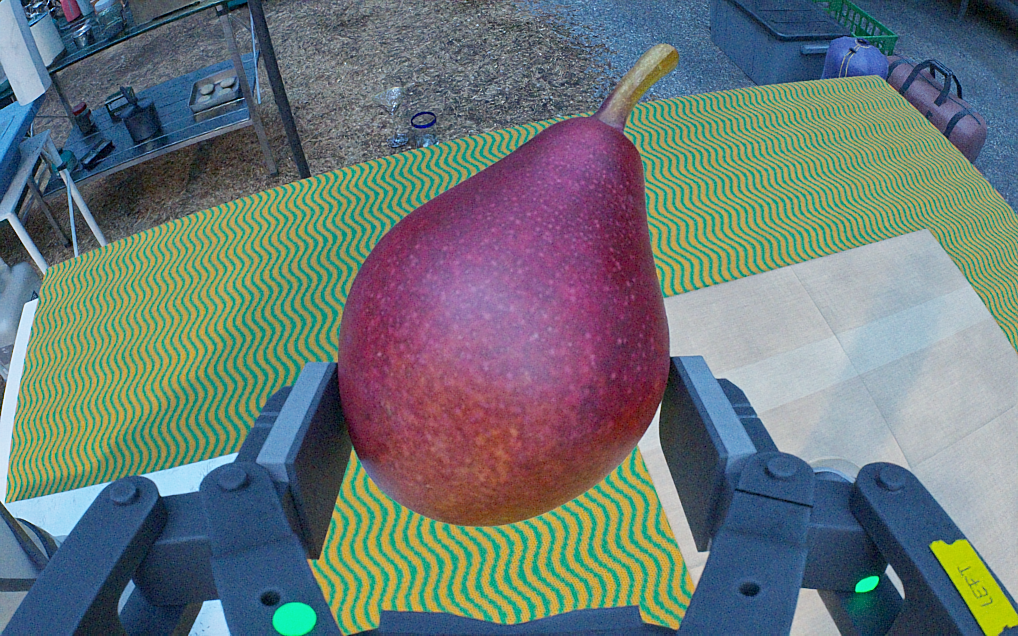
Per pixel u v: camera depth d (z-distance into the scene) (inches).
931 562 2.62
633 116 30.76
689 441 4.45
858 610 3.26
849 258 24.16
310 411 4.24
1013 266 23.76
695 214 26.15
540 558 17.54
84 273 25.88
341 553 17.72
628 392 4.14
